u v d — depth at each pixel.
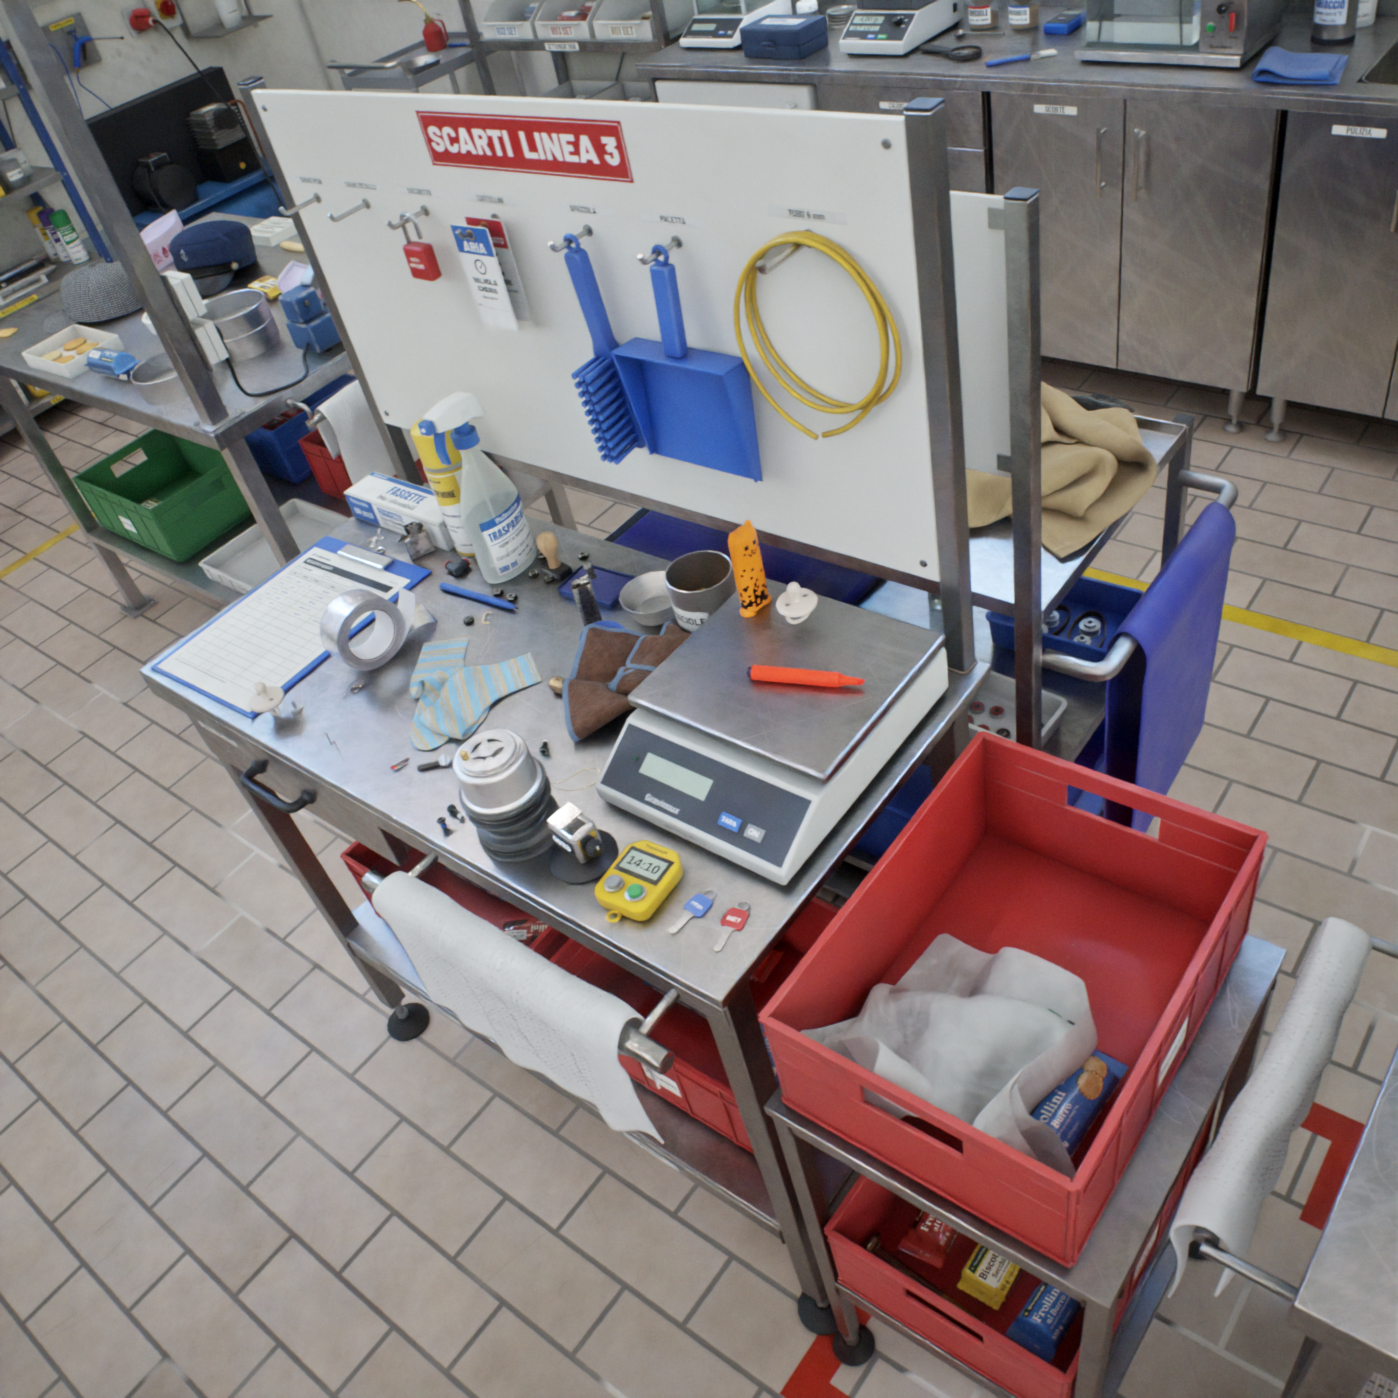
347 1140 2.027
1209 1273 1.639
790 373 1.179
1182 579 1.507
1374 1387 1.230
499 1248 1.843
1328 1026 1.031
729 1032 1.152
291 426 3.113
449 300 1.449
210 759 2.845
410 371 1.604
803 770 1.131
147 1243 1.939
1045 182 2.954
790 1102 1.144
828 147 0.993
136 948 2.434
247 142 4.748
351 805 1.368
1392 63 2.627
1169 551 1.788
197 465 3.292
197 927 2.450
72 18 4.348
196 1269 1.892
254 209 4.779
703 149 1.073
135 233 1.990
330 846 2.561
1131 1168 1.063
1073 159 2.872
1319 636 2.525
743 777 1.172
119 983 2.371
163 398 2.332
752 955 1.089
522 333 1.404
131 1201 2.002
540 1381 1.684
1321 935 1.096
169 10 4.535
